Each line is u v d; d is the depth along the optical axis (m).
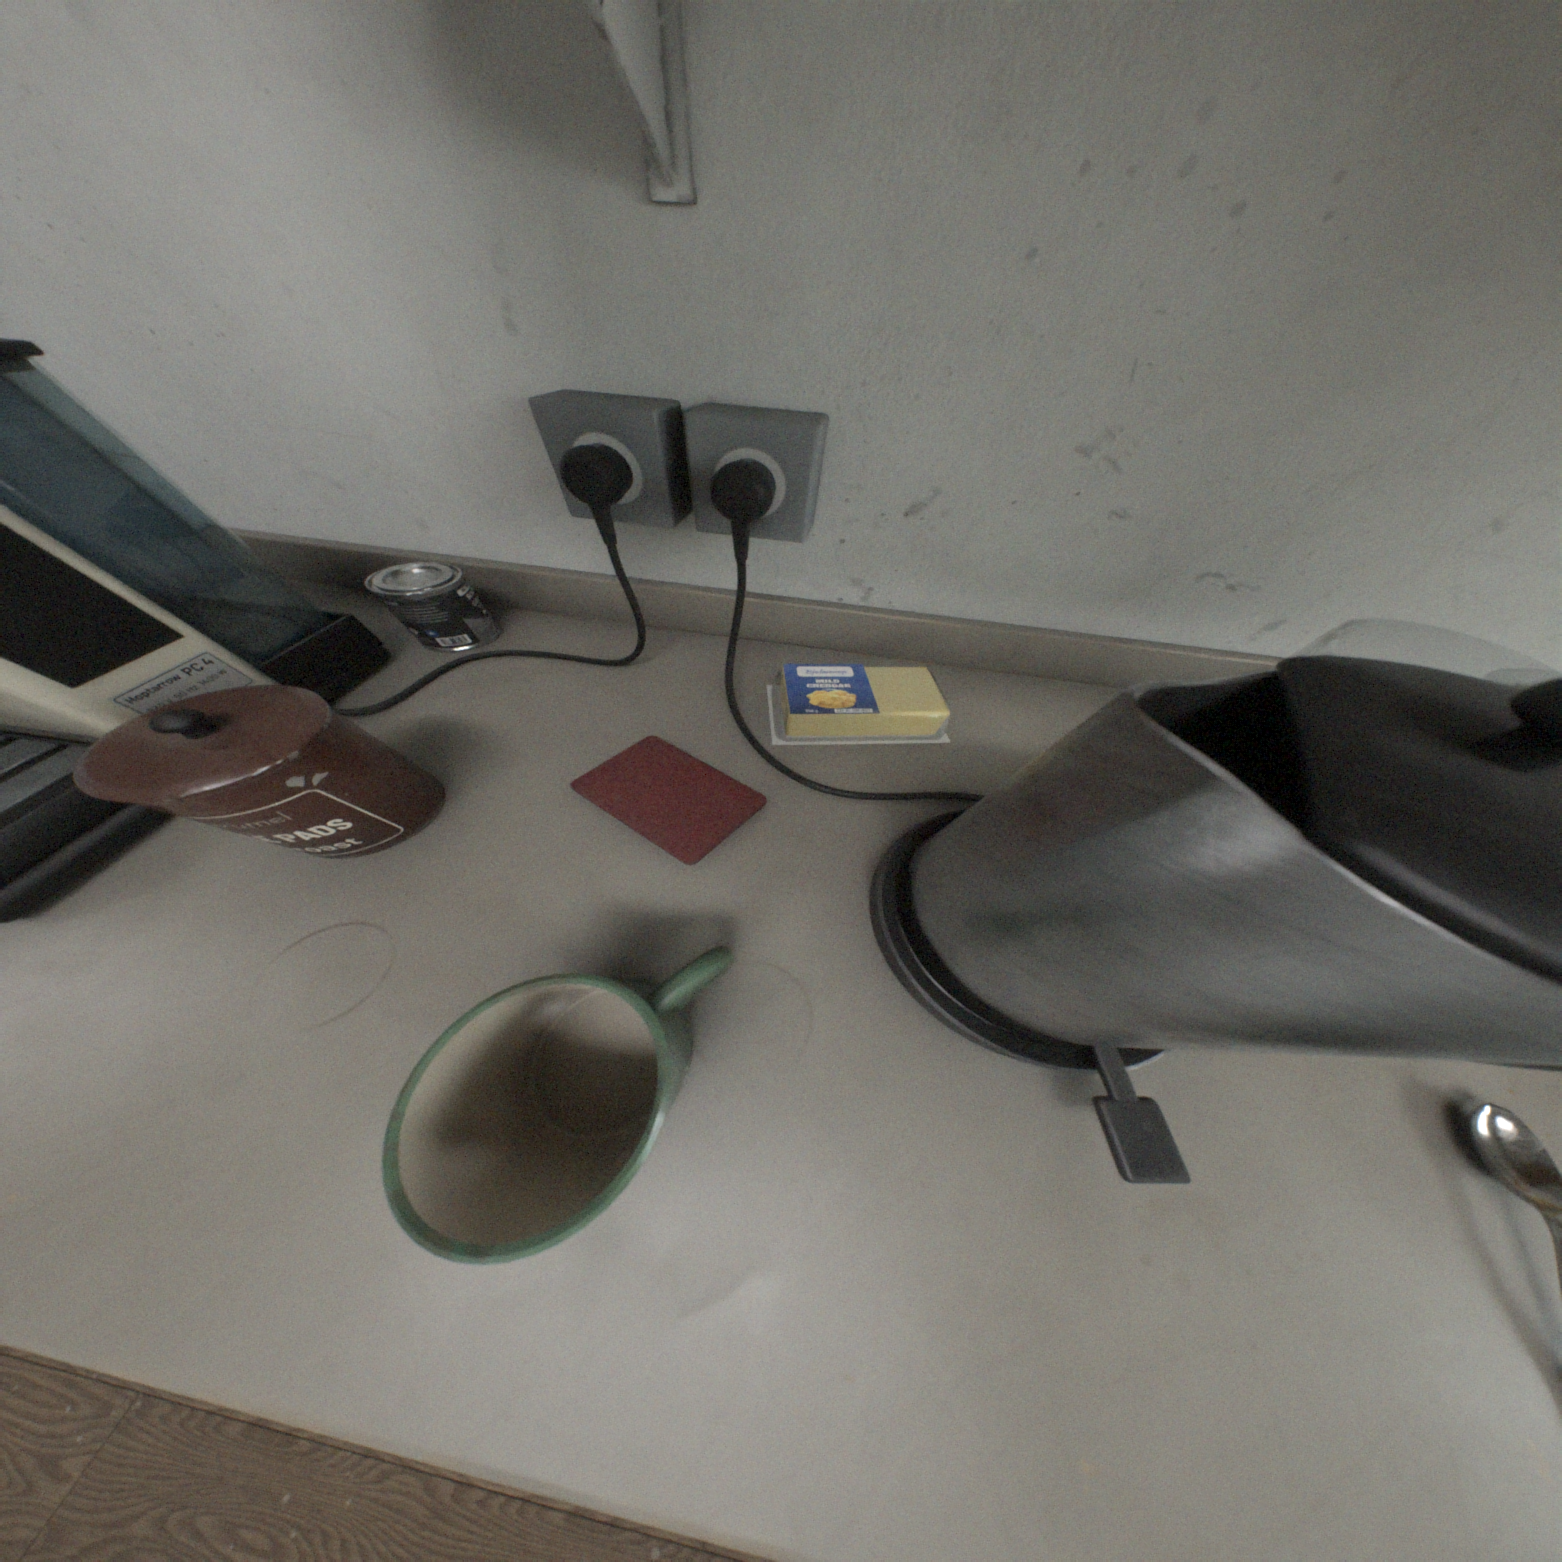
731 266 0.230
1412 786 0.080
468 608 0.389
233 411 0.345
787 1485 0.133
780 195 0.207
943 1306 0.158
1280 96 0.166
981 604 0.389
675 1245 0.165
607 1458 0.134
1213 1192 0.183
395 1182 0.115
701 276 0.235
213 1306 0.150
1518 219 0.181
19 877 0.228
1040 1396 0.146
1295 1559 0.129
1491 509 0.268
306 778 0.207
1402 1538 0.132
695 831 0.281
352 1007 0.212
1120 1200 0.180
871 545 0.356
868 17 0.166
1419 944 0.073
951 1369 0.149
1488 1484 0.139
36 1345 0.143
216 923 0.236
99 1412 0.571
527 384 0.294
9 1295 0.150
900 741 0.358
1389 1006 0.082
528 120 0.200
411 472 0.366
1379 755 0.087
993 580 0.366
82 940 0.226
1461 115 0.164
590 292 0.248
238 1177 0.171
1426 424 0.239
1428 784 0.080
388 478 0.375
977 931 0.176
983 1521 0.131
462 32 0.183
